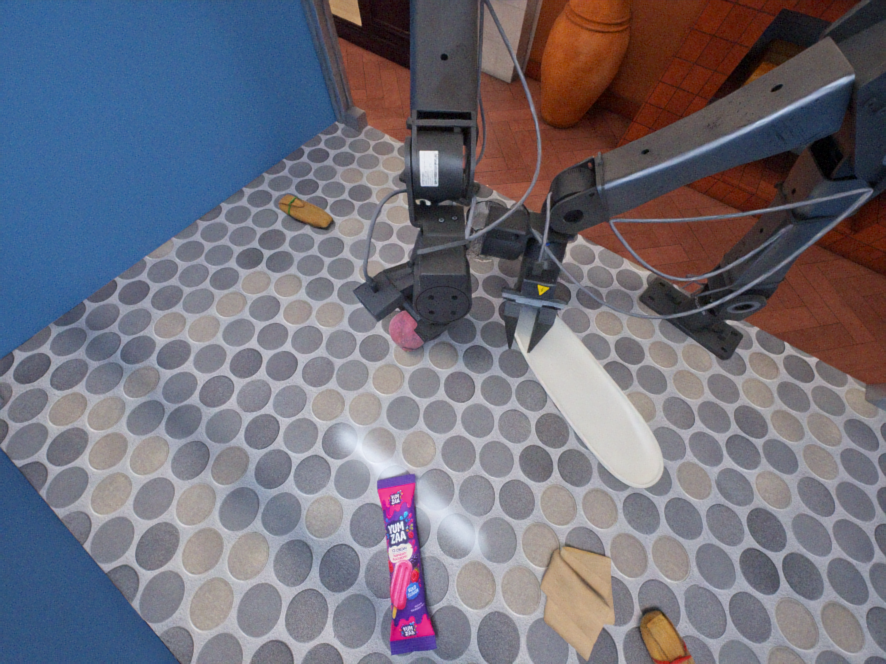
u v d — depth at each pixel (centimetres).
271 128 62.6
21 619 29.0
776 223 32.7
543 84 183.0
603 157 31.5
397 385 48.4
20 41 34.3
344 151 70.4
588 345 52.6
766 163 176.5
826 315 148.9
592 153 192.0
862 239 154.8
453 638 36.1
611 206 31.8
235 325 51.5
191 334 50.5
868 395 50.4
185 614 36.1
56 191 42.7
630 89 196.5
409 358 50.3
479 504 42.0
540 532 40.9
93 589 35.0
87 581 35.3
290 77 60.2
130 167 47.8
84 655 29.7
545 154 189.8
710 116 25.7
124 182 48.2
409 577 35.8
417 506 41.6
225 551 38.7
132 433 43.9
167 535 39.1
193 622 35.8
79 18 36.6
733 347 52.4
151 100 45.6
